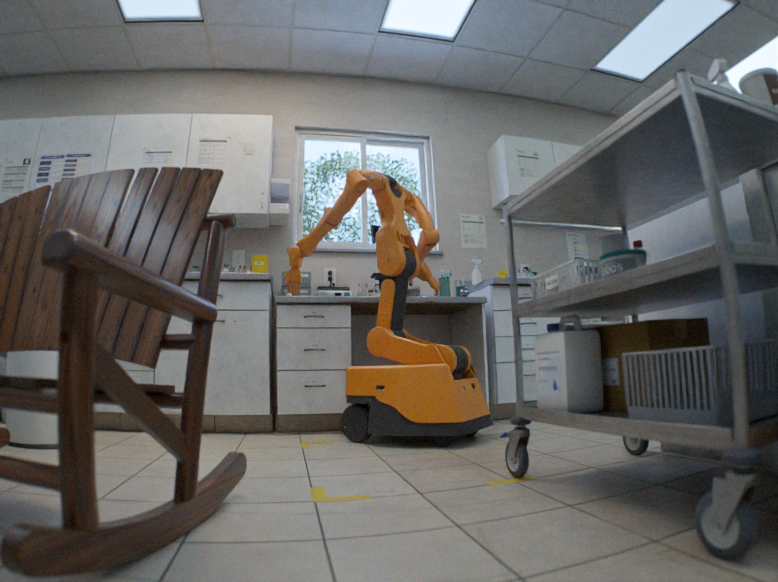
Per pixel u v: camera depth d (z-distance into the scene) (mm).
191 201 1207
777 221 1022
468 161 3668
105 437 2057
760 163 972
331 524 984
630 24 2820
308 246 2633
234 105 3354
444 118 3702
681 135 871
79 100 3103
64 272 642
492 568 710
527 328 2835
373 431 2050
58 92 3076
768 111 761
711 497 630
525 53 3271
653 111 795
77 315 633
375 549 830
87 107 3108
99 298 1118
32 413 1627
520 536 849
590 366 1172
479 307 2844
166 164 2841
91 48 2878
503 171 3413
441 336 3316
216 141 2940
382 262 2382
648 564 632
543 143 3477
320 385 2489
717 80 955
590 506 983
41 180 2638
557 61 3347
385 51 3280
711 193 668
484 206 3619
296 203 3357
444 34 3098
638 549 698
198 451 969
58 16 2483
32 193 1341
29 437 1602
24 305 1145
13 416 1609
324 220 2482
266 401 2441
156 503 1075
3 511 842
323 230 2538
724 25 2658
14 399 623
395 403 2030
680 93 720
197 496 947
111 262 697
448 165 3622
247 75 3423
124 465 1485
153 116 2881
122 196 1257
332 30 3023
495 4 2752
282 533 917
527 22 2913
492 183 3610
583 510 962
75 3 2406
